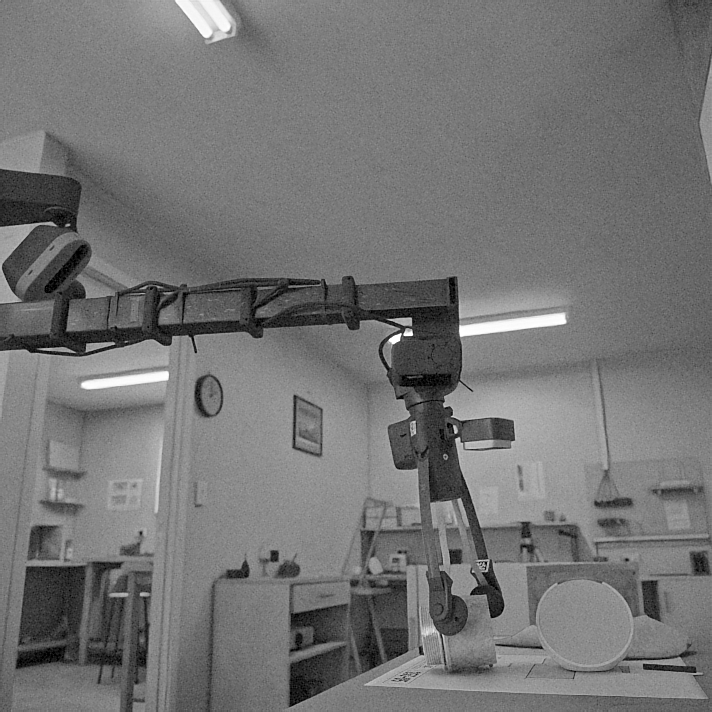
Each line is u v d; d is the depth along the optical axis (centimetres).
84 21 190.3
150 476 645.0
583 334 469.8
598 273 368.4
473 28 195.7
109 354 504.0
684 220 309.9
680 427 493.1
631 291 393.8
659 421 499.5
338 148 254.0
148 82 216.5
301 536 430.9
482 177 274.4
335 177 273.5
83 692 434.1
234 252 339.3
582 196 289.1
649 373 511.4
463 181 277.3
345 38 199.3
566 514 504.6
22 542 221.6
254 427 387.8
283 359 434.6
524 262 354.2
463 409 555.2
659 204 295.7
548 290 391.6
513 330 460.2
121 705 341.6
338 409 518.0
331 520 480.8
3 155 245.4
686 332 467.3
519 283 381.3
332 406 506.8
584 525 498.0
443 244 333.2
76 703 399.9
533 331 462.6
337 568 481.4
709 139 159.6
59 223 95.4
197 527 322.4
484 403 550.4
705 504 473.2
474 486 534.7
